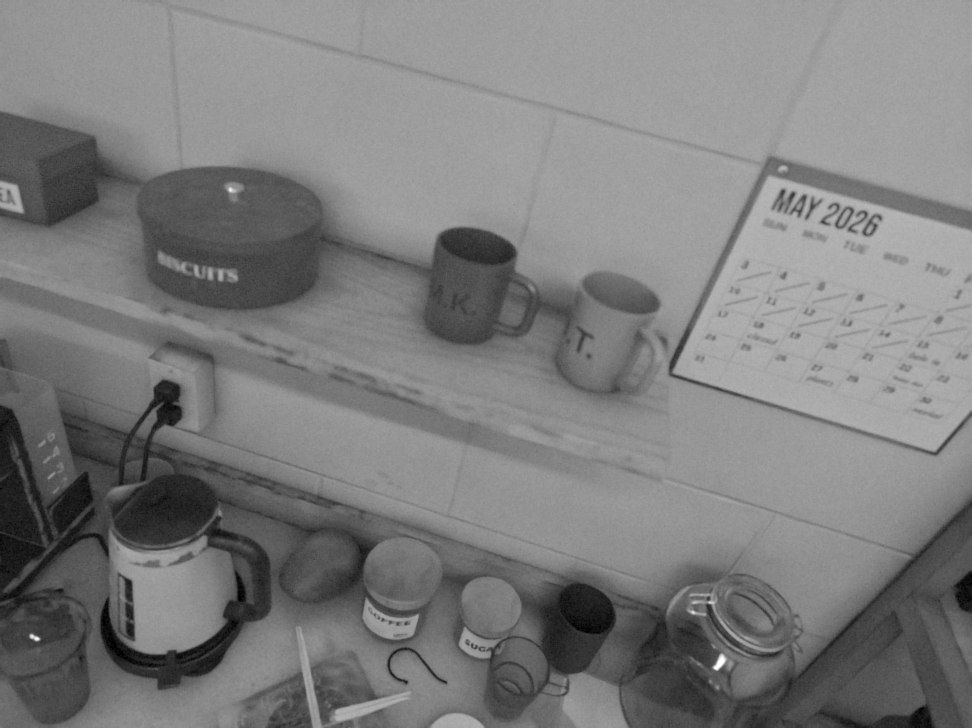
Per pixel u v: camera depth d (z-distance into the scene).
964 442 0.717
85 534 0.960
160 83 0.702
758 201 0.623
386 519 1.013
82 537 0.956
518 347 0.655
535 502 0.923
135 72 0.702
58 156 0.640
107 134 0.753
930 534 0.795
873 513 0.798
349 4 0.614
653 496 0.865
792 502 0.817
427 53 0.622
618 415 0.598
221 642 0.855
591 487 0.882
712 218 0.646
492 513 0.956
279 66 0.662
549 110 0.625
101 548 0.955
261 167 0.730
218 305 0.605
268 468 1.017
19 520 0.869
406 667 0.903
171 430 1.021
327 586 0.912
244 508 1.056
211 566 0.794
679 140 0.613
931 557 0.784
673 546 0.907
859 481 0.777
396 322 0.648
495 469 0.905
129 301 0.592
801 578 0.885
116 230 0.682
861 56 0.544
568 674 0.941
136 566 0.741
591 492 0.887
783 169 0.600
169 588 0.763
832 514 0.813
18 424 0.772
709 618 0.770
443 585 1.020
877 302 0.650
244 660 0.867
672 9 0.556
